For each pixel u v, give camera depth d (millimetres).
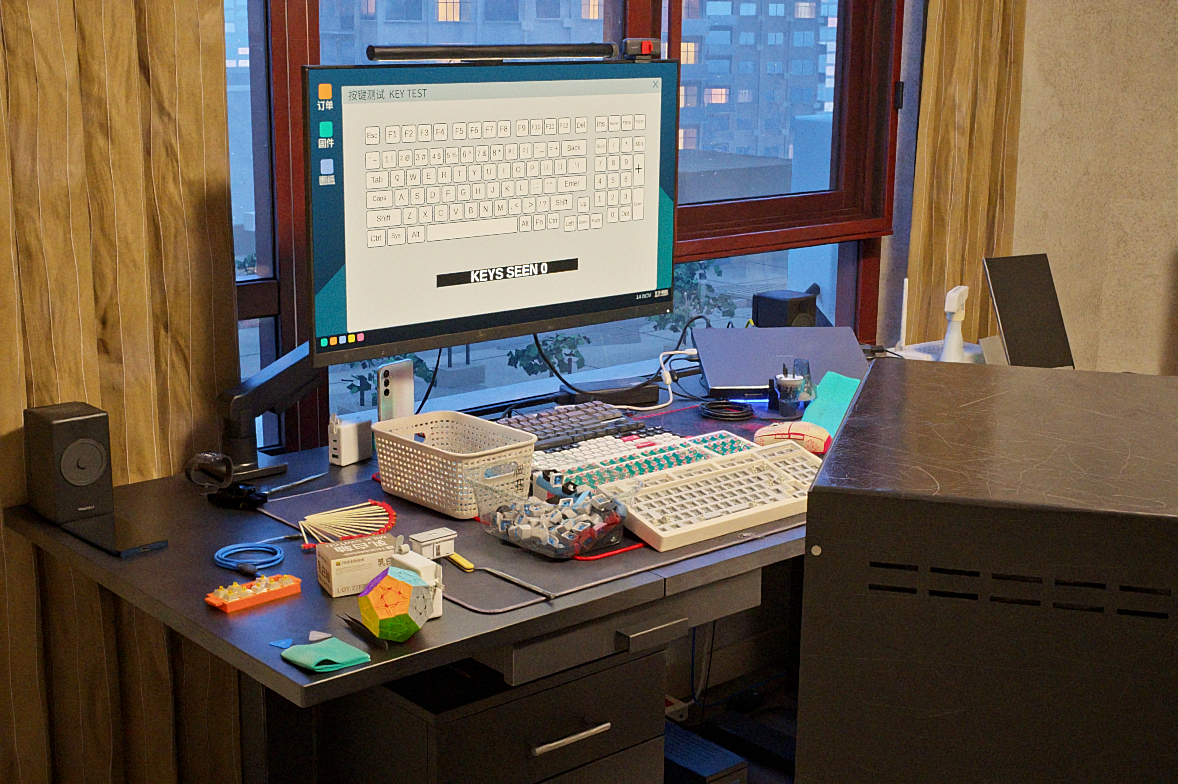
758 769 3155
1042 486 1370
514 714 2106
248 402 2441
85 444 2210
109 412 2421
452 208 2437
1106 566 1318
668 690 3445
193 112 2407
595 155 2603
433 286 2441
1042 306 3323
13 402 2277
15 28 2212
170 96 2387
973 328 3802
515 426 2575
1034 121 3956
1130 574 1314
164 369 2487
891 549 1362
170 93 2386
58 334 2319
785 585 3656
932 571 1501
